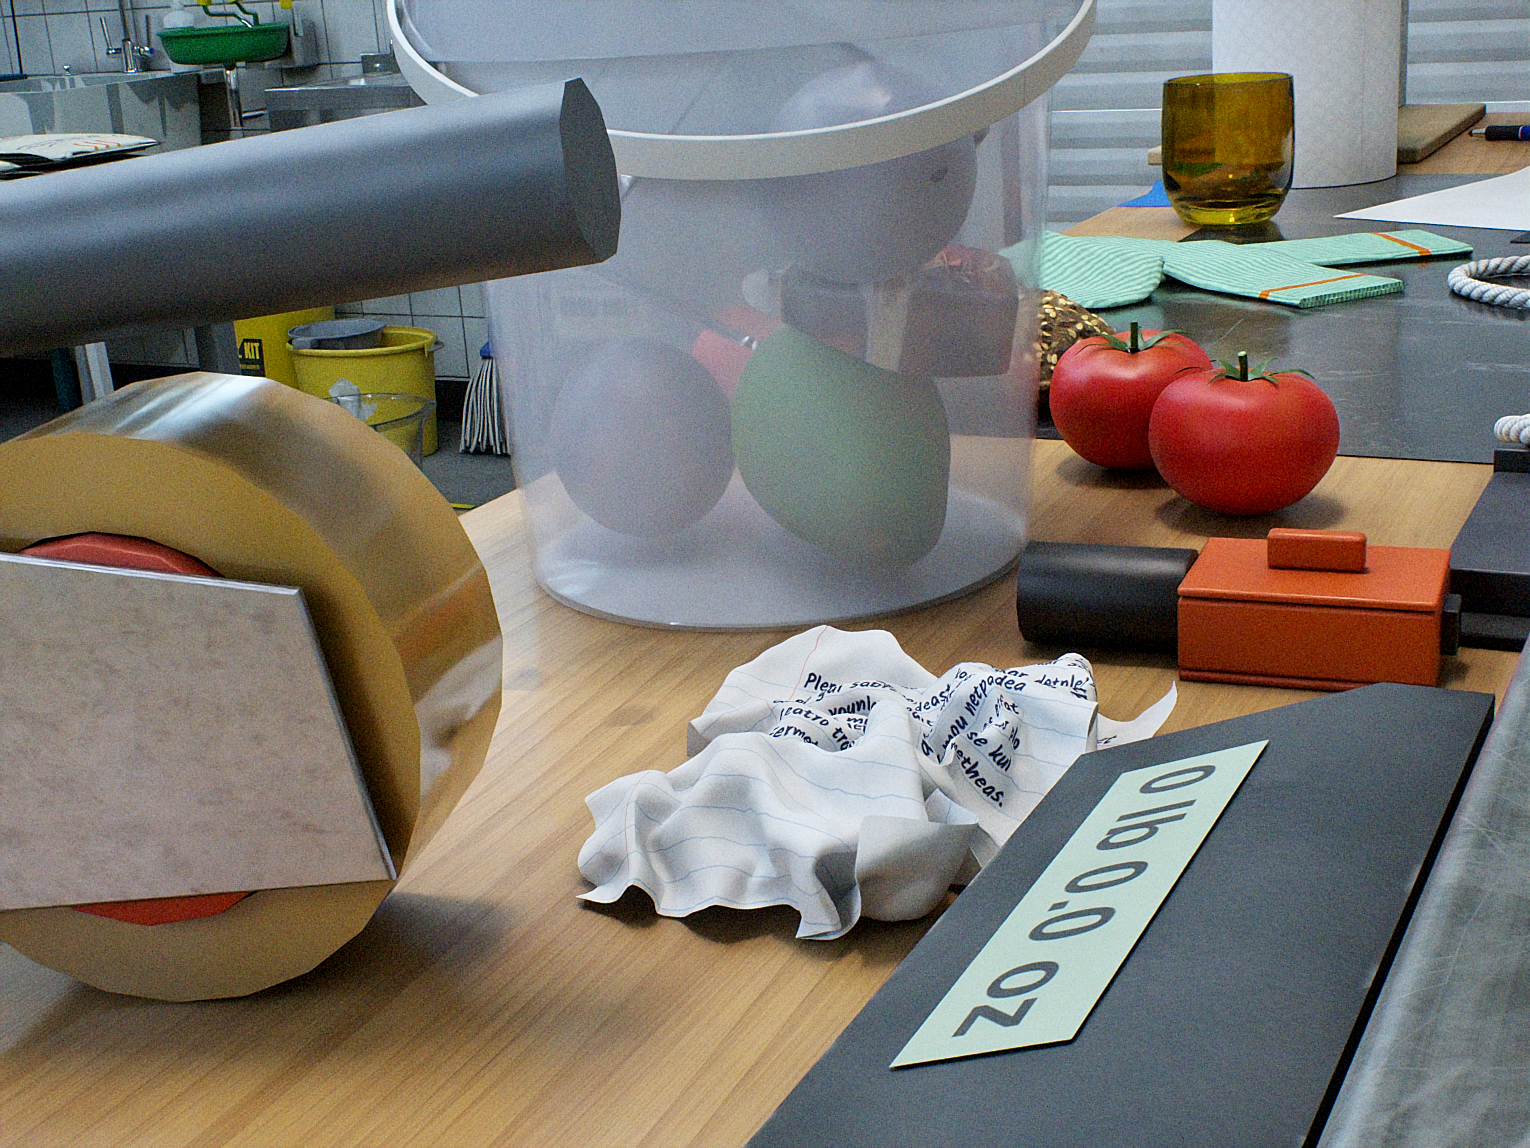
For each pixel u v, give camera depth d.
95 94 4.458
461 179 0.327
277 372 4.662
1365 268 1.029
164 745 0.352
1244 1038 0.259
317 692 0.343
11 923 0.379
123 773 0.355
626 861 0.398
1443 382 0.781
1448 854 0.270
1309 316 0.921
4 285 0.347
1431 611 0.472
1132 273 0.998
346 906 0.364
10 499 0.350
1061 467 0.701
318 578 0.344
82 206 0.342
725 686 0.498
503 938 0.394
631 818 0.404
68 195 0.345
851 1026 0.311
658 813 0.410
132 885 0.363
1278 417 0.600
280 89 4.344
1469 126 1.605
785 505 0.583
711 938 0.388
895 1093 0.280
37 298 0.347
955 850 0.380
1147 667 0.511
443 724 0.363
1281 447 0.600
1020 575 0.520
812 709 0.446
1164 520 0.633
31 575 0.346
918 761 0.394
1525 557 0.547
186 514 0.345
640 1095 0.337
